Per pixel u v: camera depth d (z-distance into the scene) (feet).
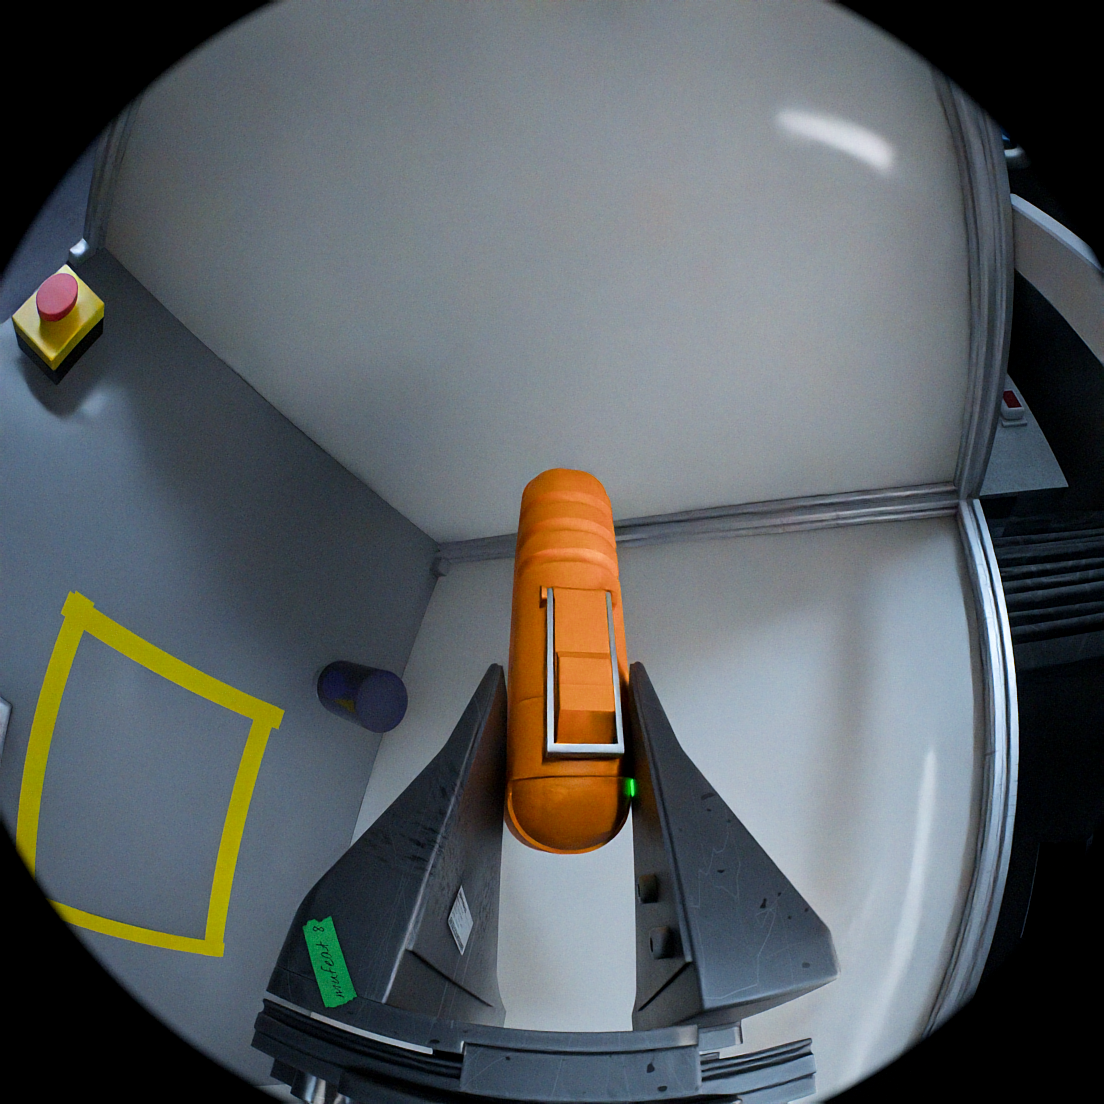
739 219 0.524
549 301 0.768
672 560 1.256
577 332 0.820
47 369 0.527
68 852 0.442
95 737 0.651
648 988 0.187
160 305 0.850
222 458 1.097
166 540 0.935
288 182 0.557
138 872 0.616
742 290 0.637
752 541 1.139
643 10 0.250
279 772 1.136
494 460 1.261
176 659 0.924
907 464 0.818
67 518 0.661
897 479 0.869
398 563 1.669
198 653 0.988
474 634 1.534
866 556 0.921
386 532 1.633
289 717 1.211
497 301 0.791
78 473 0.689
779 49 0.247
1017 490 1.806
